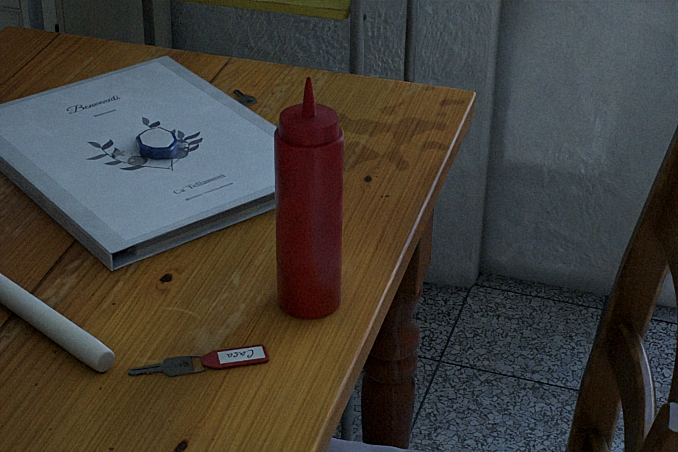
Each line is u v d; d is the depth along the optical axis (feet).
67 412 3.247
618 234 7.919
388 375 5.073
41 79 4.809
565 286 8.220
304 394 3.322
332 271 3.536
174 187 4.049
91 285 3.709
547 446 6.974
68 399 3.289
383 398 5.143
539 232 8.078
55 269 3.774
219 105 4.520
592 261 8.070
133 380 3.357
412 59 6.609
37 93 4.572
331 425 3.272
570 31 7.353
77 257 3.828
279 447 3.153
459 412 7.195
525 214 8.043
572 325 7.890
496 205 8.073
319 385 3.353
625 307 4.031
